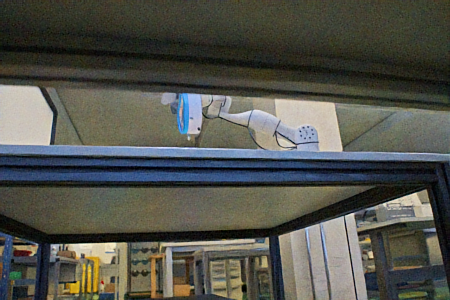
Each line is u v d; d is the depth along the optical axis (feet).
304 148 4.531
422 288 9.589
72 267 14.553
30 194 2.761
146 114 19.745
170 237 5.752
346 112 21.249
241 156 2.185
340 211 3.936
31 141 4.966
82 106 18.254
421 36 1.180
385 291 8.073
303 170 2.334
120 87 1.149
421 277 8.476
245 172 2.227
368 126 23.699
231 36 1.132
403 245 11.630
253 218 4.849
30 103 4.878
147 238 5.654
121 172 2.034
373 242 8.609
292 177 2.257
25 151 1.873
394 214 8.917
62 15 0.975
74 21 1.004
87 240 5.414
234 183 2.188
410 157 2.515
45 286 5.044
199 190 2.975
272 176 2.225
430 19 1.093
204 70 1.128
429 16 1.079
